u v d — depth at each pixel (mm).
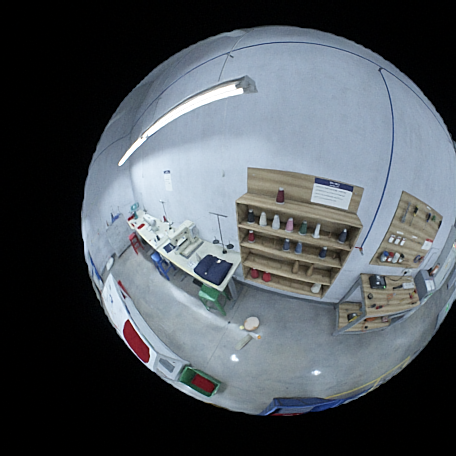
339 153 787
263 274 1406
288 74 535
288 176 962
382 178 755
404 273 997
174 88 599
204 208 1368
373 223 943
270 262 1363
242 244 1168
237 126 862
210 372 551
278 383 578
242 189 1131
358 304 1434
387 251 995
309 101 646
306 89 592
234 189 1151
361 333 1125
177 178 1281
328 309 1602
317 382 527
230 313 1471
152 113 821
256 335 1241
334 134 730
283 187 1014
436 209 574
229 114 814
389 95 312
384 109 457
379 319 1106
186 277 1819
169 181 1344
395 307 724
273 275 1529
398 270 1063
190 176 1214
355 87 449
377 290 976
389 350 545
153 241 1409
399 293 857
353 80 407
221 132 911
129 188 1865
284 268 1306
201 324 1204
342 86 488
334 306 1623
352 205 924
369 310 800
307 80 540
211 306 1499
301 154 869
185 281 1745
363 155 733
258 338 1188
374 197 846
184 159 1128
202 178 1185
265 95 683
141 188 1723
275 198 1048
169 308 1213
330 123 696
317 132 758
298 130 786
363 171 789
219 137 938
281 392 407
